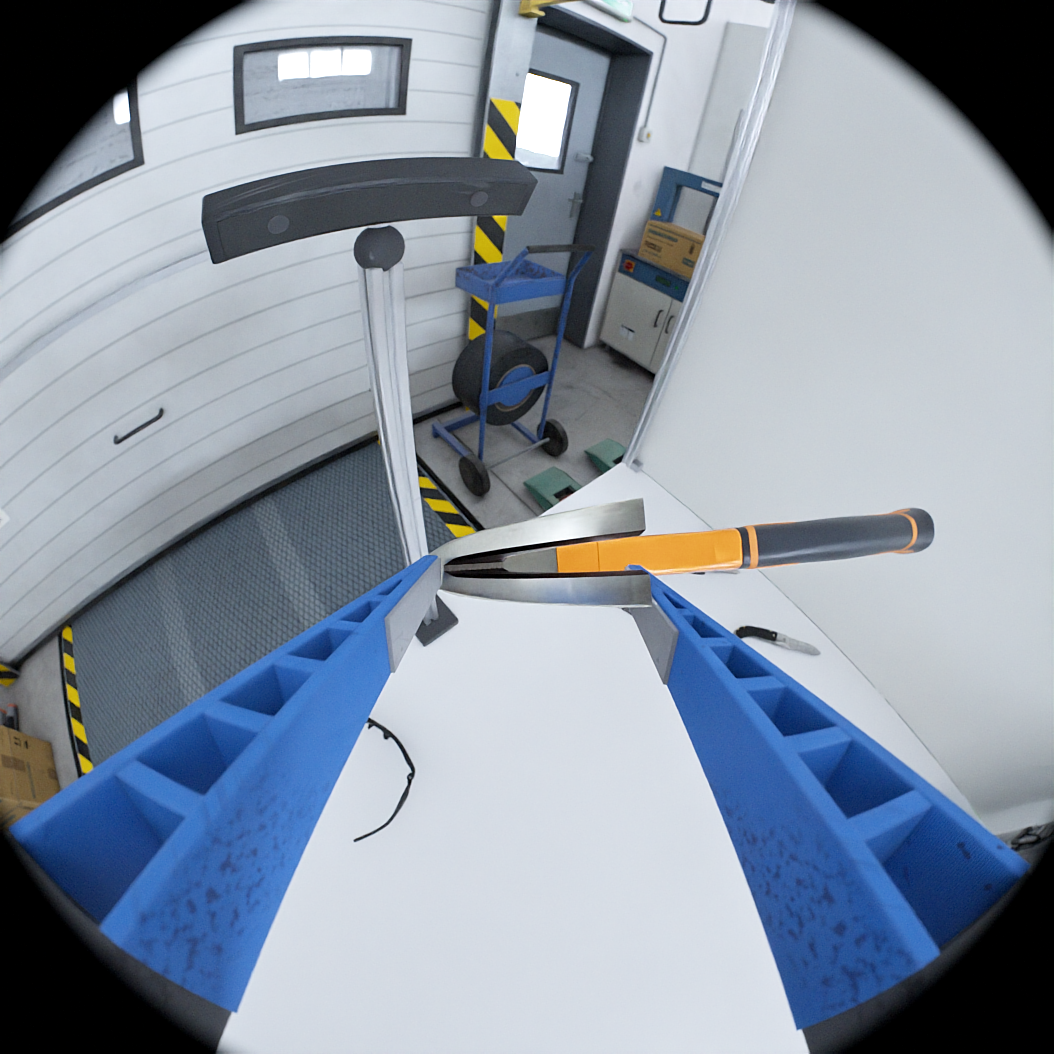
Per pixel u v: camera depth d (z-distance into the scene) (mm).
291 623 1214
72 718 737
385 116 740
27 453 538
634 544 148
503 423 1586
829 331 372
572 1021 223
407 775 377
